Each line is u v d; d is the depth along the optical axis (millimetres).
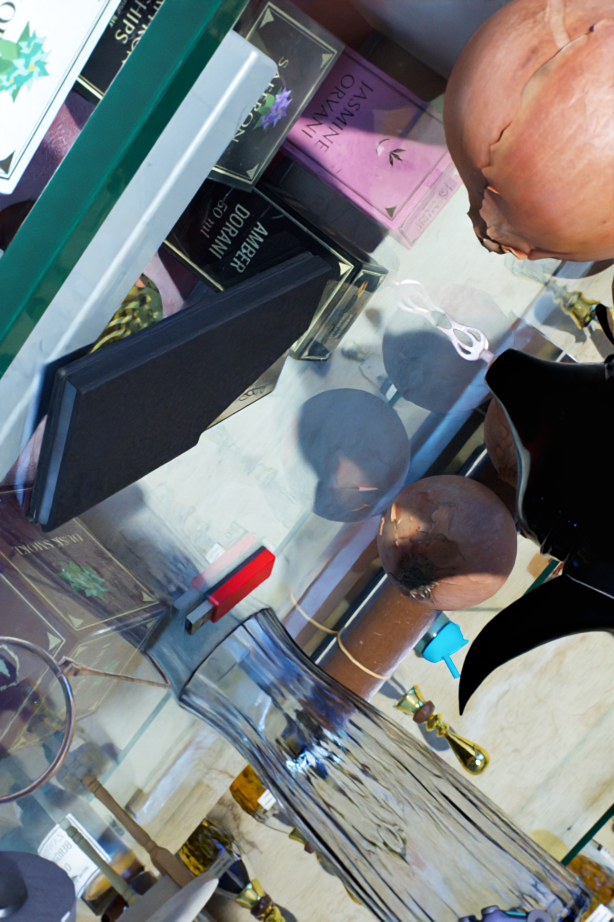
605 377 421
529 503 429
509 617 459
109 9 399
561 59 281
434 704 1725
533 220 301
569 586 445
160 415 306
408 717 1740
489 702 1693
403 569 598
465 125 299
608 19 285
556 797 1655
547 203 293
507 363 455
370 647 748
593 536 417
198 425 330
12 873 82
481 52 296
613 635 1625
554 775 1657
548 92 281
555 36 284
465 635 1706
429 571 591
